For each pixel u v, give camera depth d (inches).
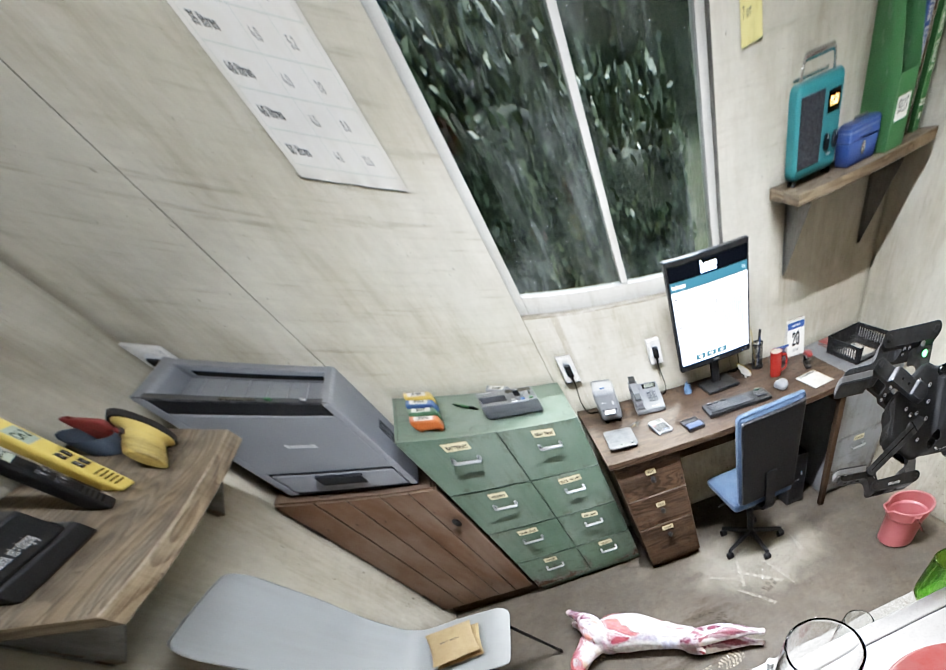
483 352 68.04
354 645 50.78
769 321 83.91
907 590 78.31
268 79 52.93
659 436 69.78
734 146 67.41
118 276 57.79
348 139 55.35
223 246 57.49
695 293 69.47
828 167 70.77
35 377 50.47
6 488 42.91
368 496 62.96
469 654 53.61
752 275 77.49
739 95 65.27
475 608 86.03
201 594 47.50
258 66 52.54
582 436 66.68
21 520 36.98
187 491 43.86
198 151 54.23
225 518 54.78
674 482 73.59
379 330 63.62
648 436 70.07
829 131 68.08
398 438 60.07
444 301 63.62
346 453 59.68
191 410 54.40
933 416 14.47
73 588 35.27
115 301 58.78
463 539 71.52
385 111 55.20
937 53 71.72
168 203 55.56
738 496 70.43
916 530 83.50
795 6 64.40
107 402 53.90
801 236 78.05
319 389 61.45
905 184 78.45
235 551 53.02
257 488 61.27
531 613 83.89
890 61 67.43
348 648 50.04
